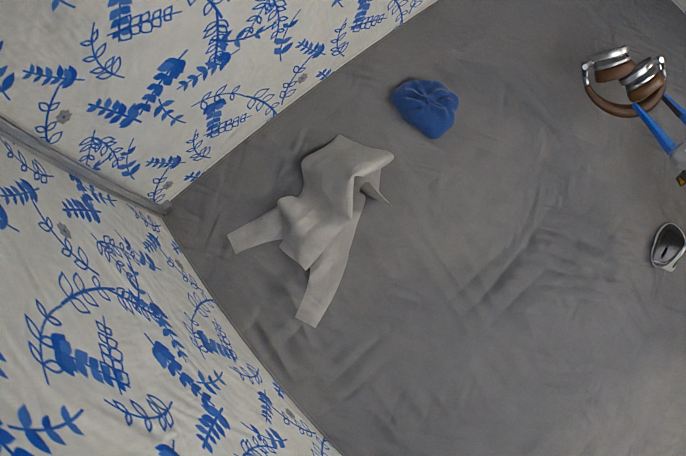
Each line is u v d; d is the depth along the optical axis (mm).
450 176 878
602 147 876
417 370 763
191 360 542
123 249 598
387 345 782
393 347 780
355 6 819
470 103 924
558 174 864
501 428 710
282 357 784
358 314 804
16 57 377
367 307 807
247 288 830
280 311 813
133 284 550
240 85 772
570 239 820
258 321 808
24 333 263
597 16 985
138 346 442
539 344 760
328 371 771
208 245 861
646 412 679
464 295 803
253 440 500
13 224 347
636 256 795
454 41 975
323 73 942
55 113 491
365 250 842
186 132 762
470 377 751
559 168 868
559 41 964
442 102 890
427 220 853
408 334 786
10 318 256
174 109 689
